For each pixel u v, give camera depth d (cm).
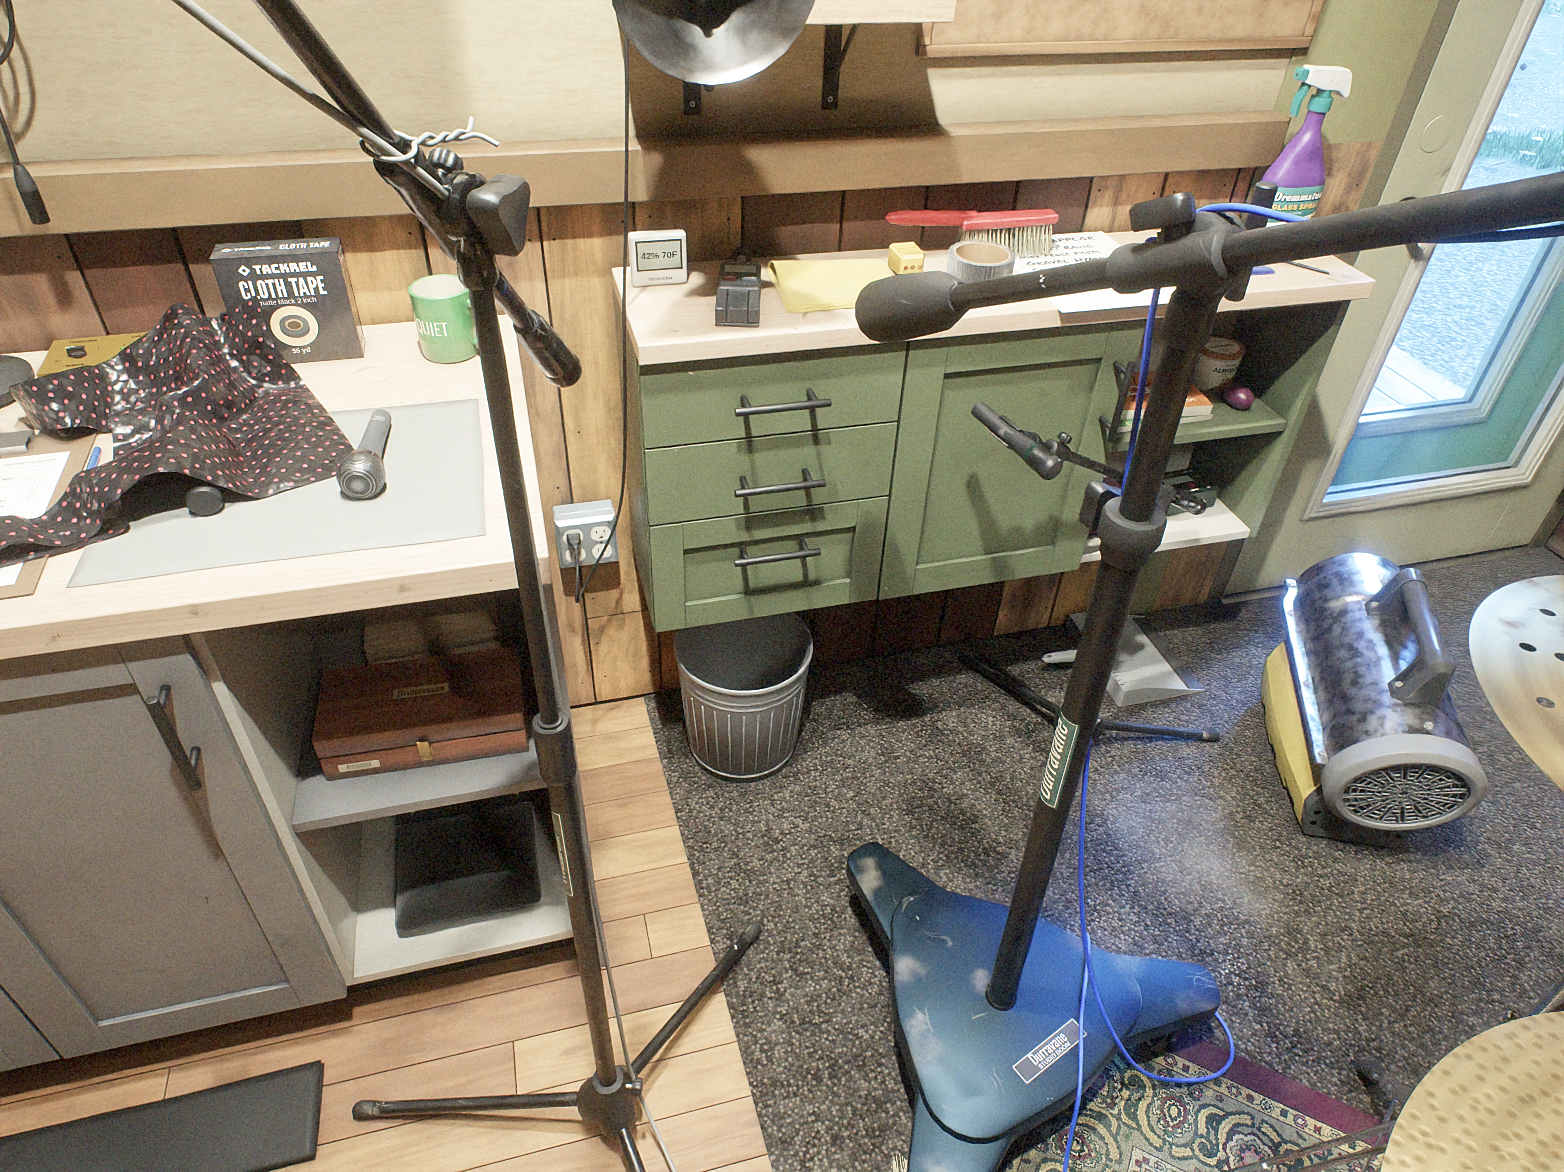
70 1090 145.8
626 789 191.3
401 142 58.2
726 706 178.0
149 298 138.3
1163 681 218.5
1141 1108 148.3
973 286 96.0
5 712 103.9
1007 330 145.8
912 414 152.0
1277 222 163.8
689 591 162.9
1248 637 231.0
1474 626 87.3
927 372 148.1
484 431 125.8
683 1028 156.1
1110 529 91.5
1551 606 90.3
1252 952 169.4
